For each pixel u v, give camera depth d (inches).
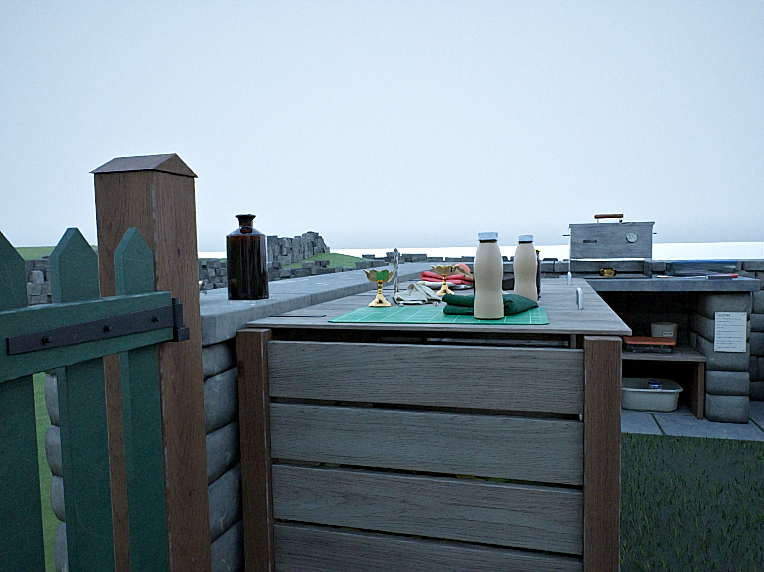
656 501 85.62
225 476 46.99
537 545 41.74
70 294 30.61
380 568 45.24
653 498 86.64
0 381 25.43
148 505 36.57
